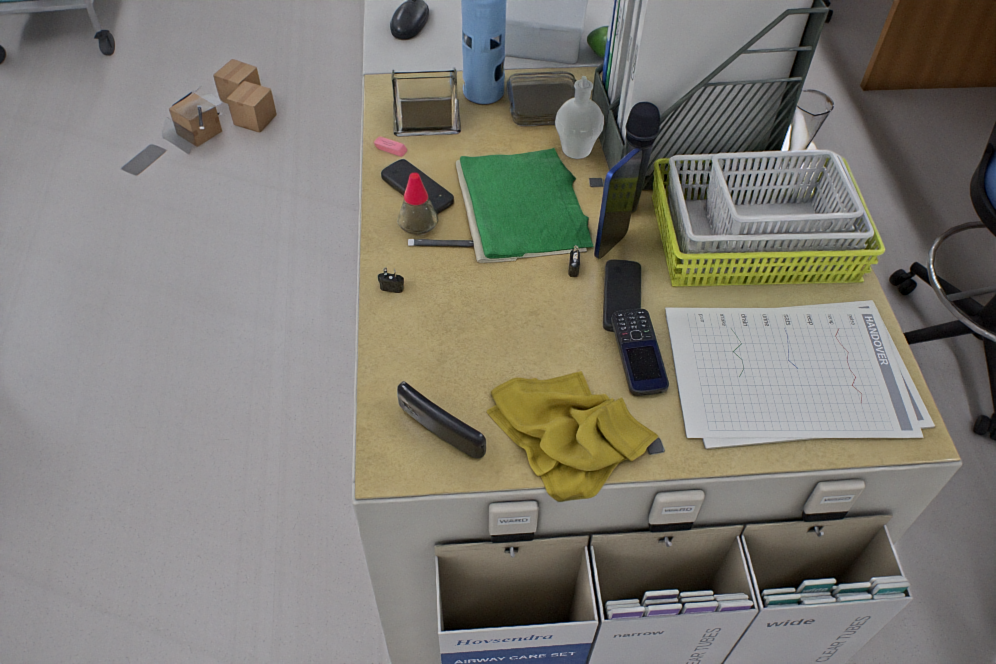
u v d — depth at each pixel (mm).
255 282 2447
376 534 1102
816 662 1302
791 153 1267
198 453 2105
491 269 1262
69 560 1931
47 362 2267
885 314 1219
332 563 1937
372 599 1887
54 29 3206
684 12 1162
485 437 1088
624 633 1127
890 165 2790
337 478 2068
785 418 1105
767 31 1167
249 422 2161
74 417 2163
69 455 2096
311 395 2214
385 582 1220
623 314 1177
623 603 1104
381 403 1117
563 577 1229
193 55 3112
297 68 3069
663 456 1074
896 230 2607
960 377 2273
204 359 2279
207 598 1883
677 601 1095
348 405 2196
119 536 1969
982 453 2131
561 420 1073
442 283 1245
